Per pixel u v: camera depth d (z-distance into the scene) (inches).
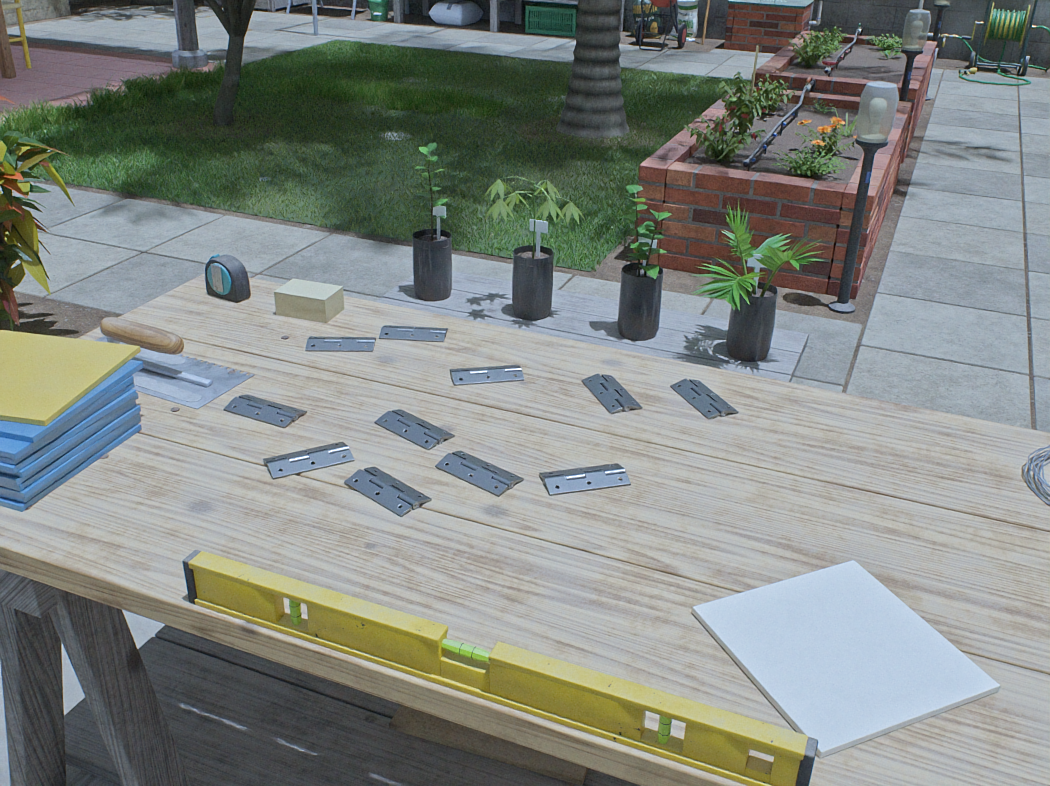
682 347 99.38
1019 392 131.14
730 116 199.24
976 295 160.21
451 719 36.29
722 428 52.76
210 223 181.95
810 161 163.24
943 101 289.62
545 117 260.81
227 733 59.28
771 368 95.75
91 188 199.20
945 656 37.53
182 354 58.80
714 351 98.74
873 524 45.44
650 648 38.01
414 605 39.85
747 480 48.41
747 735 31.65
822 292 159.52
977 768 33.33
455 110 260.29
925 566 42.82
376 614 36.24
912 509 46.57
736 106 184.36
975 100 291.88
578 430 52.23
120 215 184.71
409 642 35.91
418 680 36.26
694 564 42.57
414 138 238.13
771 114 204.02
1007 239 184.49
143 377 56.12
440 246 105.23
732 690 36.19
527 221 187.15
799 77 230.35
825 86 229.00
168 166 213.39
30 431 44.52
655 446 50.99
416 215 187.46
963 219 194.16
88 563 41.69
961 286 163.46
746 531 44.75
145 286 155.57
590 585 41.19
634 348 98.97
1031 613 40.30
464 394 55.39
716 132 189.45
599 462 49.53
